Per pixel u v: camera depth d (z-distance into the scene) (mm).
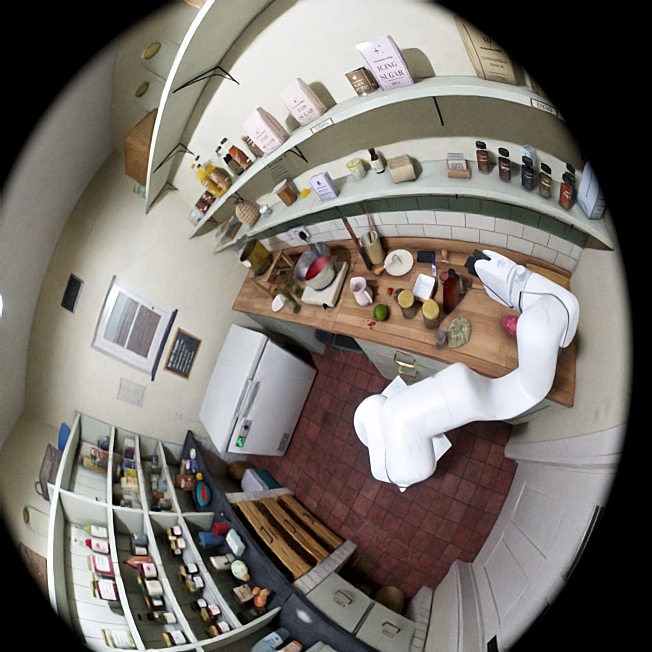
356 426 458
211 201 1114
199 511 1313
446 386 222
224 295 1901
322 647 360
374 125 428
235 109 491
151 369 1578
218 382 1732
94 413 1053
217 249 1618
